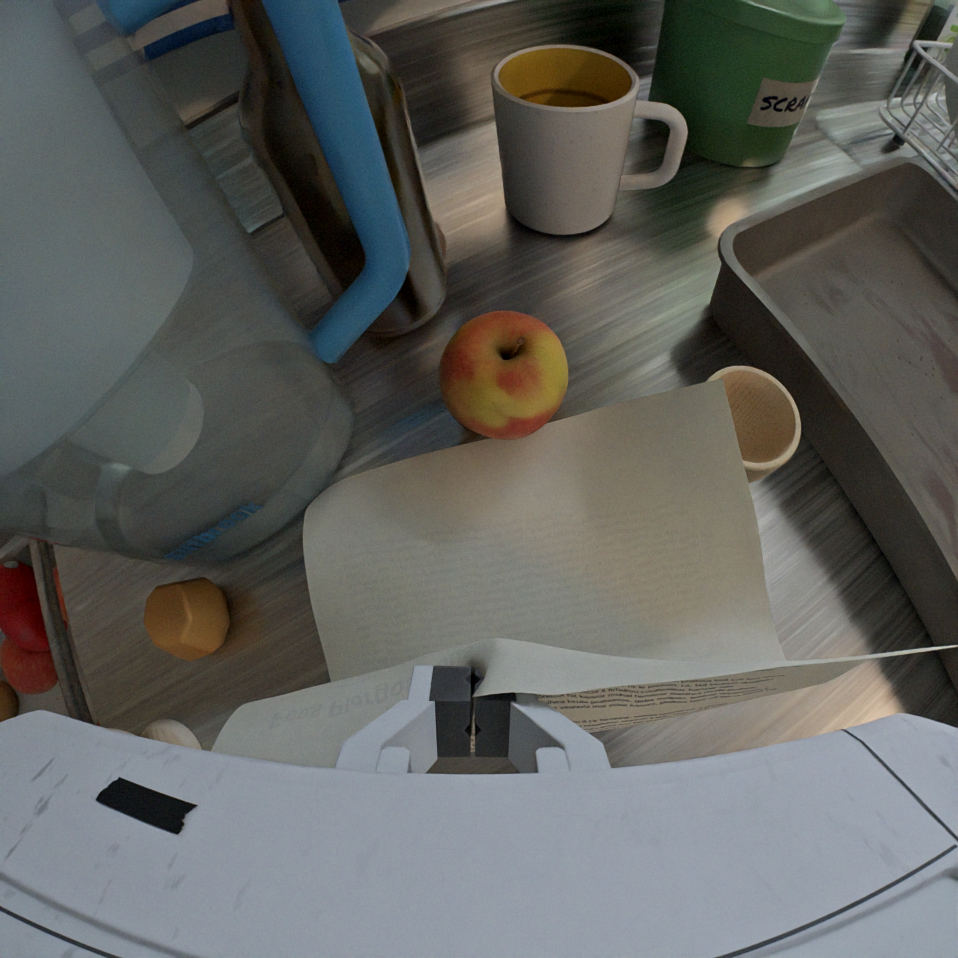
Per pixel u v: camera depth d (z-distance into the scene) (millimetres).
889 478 187
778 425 207
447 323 273
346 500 232
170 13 127
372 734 89
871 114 340
